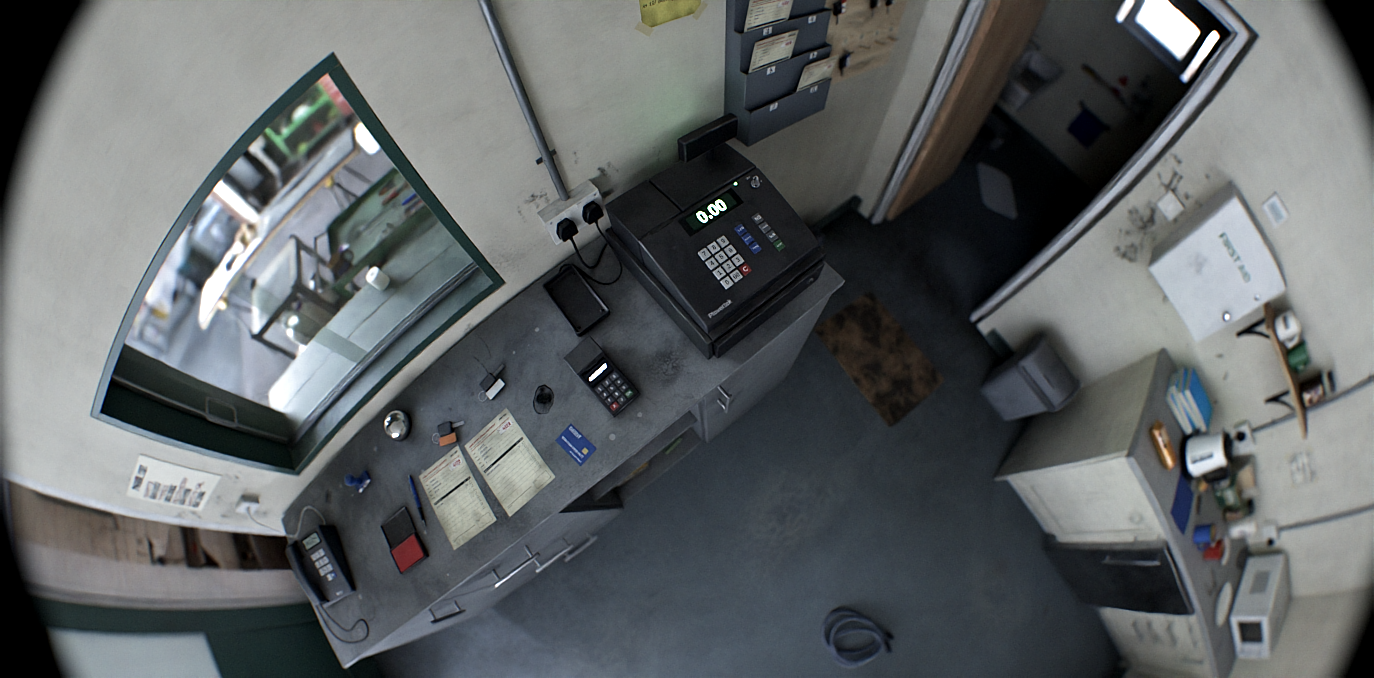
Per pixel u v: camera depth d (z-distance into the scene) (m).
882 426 1.802
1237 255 0.450
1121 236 0.947
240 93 0.216
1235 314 0.519
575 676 1.427
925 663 1.390
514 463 0.849
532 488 0.830
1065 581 1.442
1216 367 0.713
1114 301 1.110
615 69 0.675
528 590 1.569
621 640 1.497
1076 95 1.879
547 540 1.073
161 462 0.325
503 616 1.519
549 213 0.847
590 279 1.005
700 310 0.806
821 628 1.496
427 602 0.727
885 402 1.827
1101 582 1.139
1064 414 1.470
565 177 0.827
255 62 0.206
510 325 0.967
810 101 1.005
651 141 0.911
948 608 1.480
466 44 0.444
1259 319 0.464
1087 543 1.206
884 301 2.024
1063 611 1.381
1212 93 0.344
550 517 0.818
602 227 1.050
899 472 1.724
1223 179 0.441
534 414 0.888
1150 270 0.808
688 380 0.910
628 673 1.440
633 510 1.702
